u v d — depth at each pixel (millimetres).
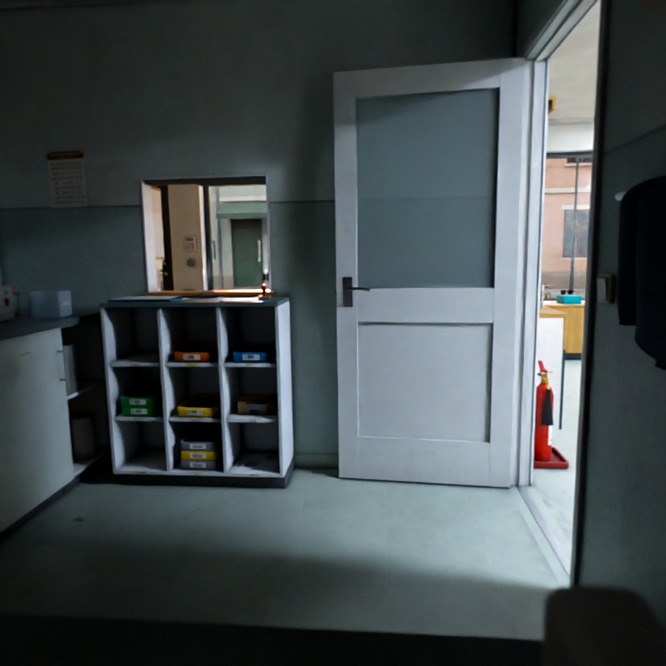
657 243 1023
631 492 1383
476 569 1988
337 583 1916
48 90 2798
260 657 378
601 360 1569
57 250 2922
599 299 1549
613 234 1486
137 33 2715
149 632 405
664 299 990
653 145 1267
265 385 2898
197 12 2673
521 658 373
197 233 6275
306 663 372
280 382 2578
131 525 2356
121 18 2711
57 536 2272
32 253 2937
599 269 1582
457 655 377
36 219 2907
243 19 2658
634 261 1179
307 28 2637
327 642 392
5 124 2846
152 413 2688
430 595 1840
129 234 2872
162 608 1794
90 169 2839
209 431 2957
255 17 2652
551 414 2879
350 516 2406
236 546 2171
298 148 2725
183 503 2559
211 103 2732
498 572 1967
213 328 2878
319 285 2818
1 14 2763
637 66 1345
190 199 6224
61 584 1935
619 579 1454
